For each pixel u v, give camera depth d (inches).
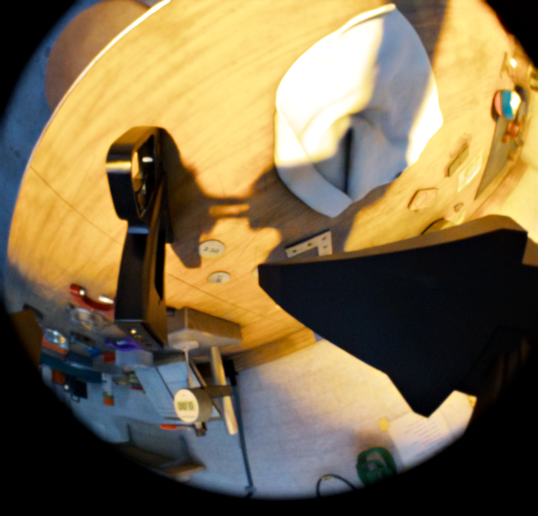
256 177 6.36
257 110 5.00
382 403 12.22
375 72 4.71
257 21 3.44
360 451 8.90
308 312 2.20
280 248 9.15
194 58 3.63
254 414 15.91
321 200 7.03
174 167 5.25
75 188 4.27
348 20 3.78
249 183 6.43
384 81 4.78
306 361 18.84
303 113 5.29
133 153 2.68
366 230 10.64
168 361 15.78
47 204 3.99
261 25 3.53
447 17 3.61
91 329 8.31
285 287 2.42
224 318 12.68
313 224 8.77
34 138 19.86
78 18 4.52
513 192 16.68
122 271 3.06
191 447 13.01
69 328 8.95
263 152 5.87
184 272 8.26
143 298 2.93
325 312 2.02
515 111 5.67
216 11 3.01
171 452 12.08
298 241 9.23
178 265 7.85
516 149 13.77
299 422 13.83
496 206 17.16
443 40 4.38
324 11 3.53
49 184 3.71
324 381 16.46
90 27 5.67
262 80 4.50
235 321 13.56
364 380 14.84
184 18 2.88
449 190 11.64
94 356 12.32
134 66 3.19
